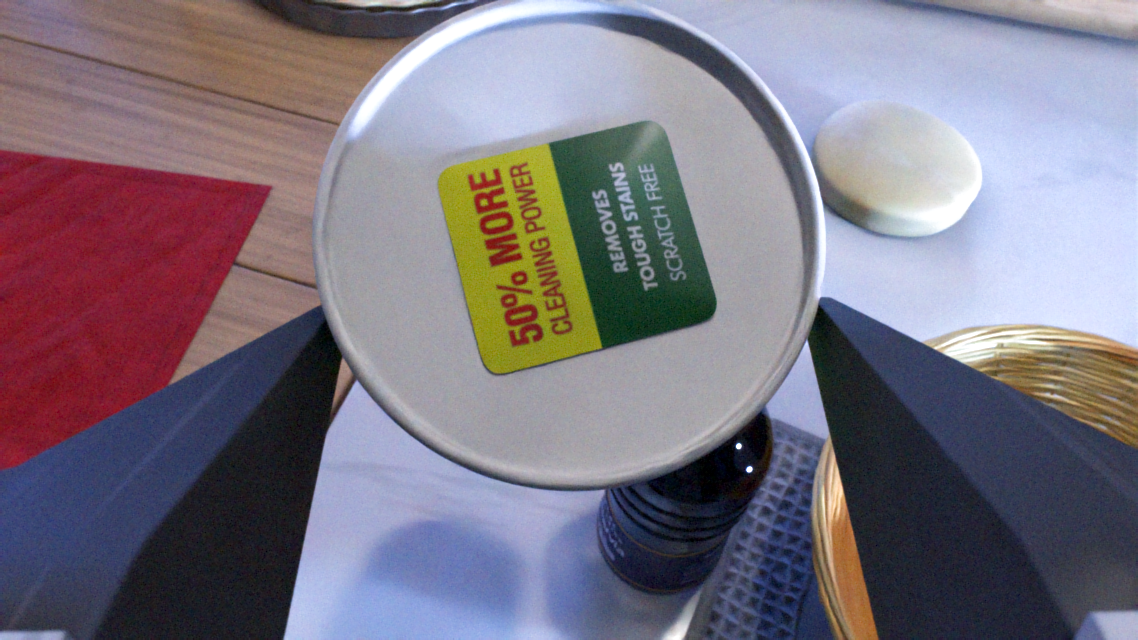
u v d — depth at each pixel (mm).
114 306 462
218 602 72
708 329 104
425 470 413
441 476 412
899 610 81
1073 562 57
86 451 73
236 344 452
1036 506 63
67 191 511
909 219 507
